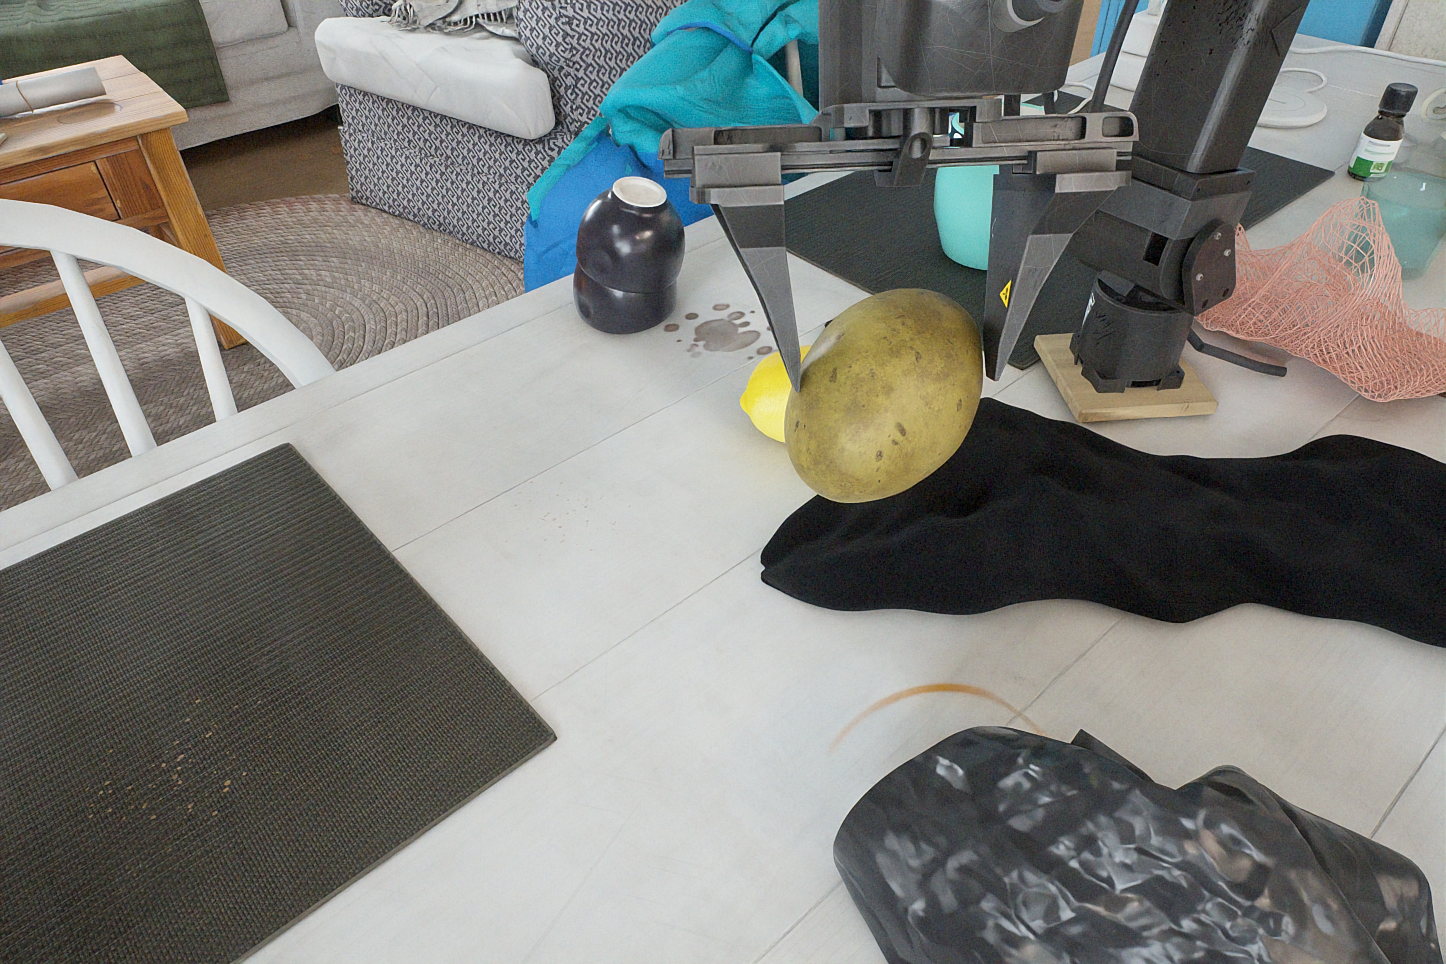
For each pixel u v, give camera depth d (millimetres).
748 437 601
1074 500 488
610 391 641
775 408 559
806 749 431
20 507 568
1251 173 522
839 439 358
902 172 336
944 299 382
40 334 2132
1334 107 981
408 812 411
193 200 1870
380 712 450
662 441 600
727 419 615
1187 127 495
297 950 370
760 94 894
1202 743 429
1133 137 351
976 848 341
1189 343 667
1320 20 1528
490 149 2183
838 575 483
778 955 365
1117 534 489
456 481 576
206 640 485
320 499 564
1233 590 482
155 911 381
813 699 452
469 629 489
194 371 2004
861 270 750
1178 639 473
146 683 465
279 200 2618
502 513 554
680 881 387
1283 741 429
